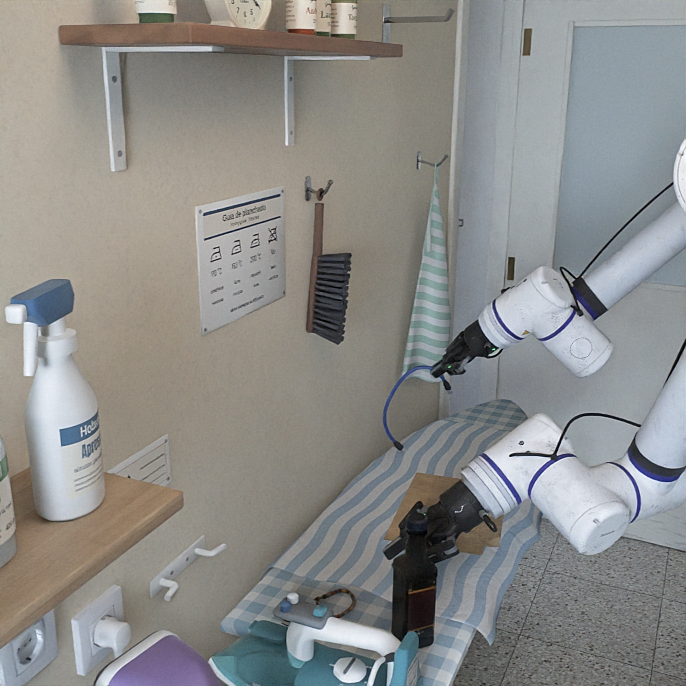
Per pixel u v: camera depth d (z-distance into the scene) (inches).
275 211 53.60
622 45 107.40
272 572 55.68
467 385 136.73
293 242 56.79
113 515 32.51
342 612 51.09
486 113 123.07
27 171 34.12
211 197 46.83
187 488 48.67
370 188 68.04
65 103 35.55
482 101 122.82
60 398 30.77
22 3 32.69
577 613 107.77
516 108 116.23
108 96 37.64
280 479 59.96
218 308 48.89
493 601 53.05
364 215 67.65
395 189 73.33
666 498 50.63
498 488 51.06
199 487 49.88
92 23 36.37
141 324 42.53
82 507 32.16
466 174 126.90
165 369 45.00
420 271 78.73
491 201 122.66
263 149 51.39
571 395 122.92
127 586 44.49
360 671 42.07
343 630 41.59
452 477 69.06
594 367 64.36
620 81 108.70
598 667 97.89
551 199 116.31
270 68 50.83
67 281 31.21
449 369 68.29
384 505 64.45
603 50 108.58
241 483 54.65
